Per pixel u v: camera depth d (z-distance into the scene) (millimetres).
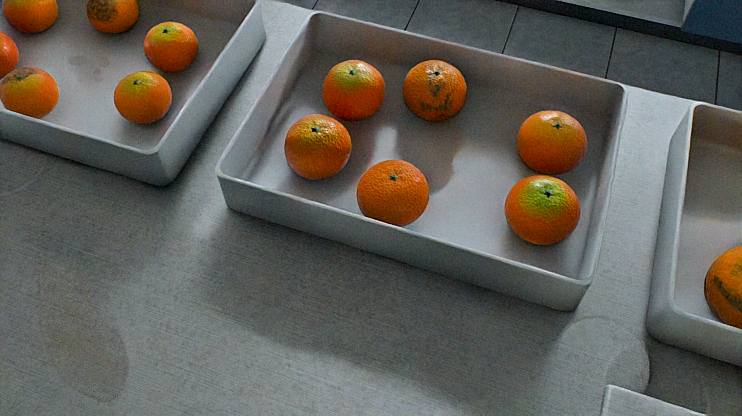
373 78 577
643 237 541
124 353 484
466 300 509
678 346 481
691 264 521
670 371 477
